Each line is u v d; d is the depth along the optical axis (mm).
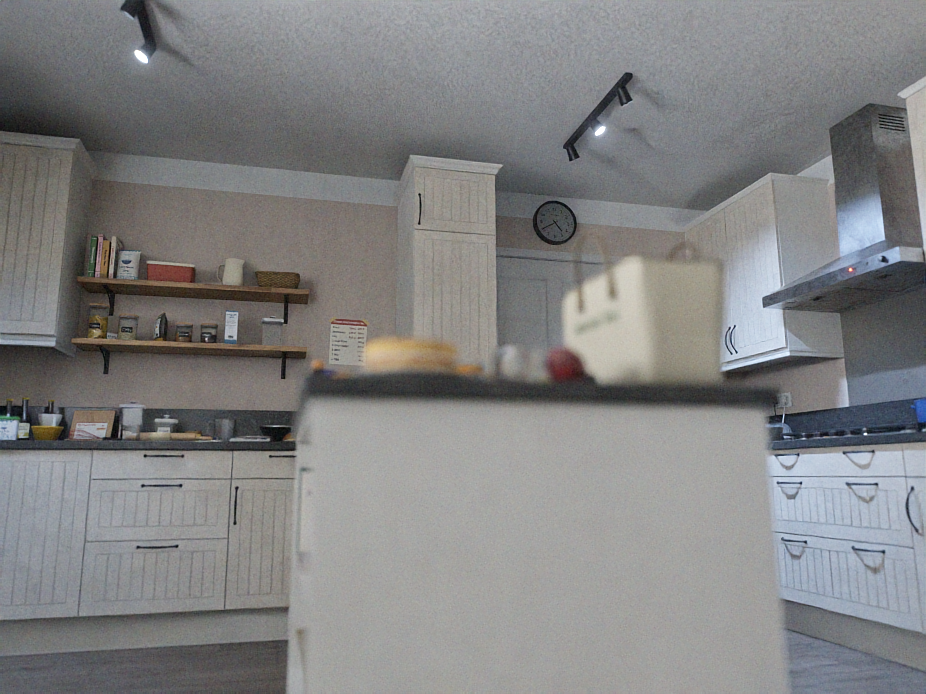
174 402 3865
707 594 1207
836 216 4009
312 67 3180
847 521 3066
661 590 1188
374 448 1111
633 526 1195
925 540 2692
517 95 3421
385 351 1230
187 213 4057
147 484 3216
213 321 3990
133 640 3157
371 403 1122
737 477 1260
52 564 3068
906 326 3520
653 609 1179
